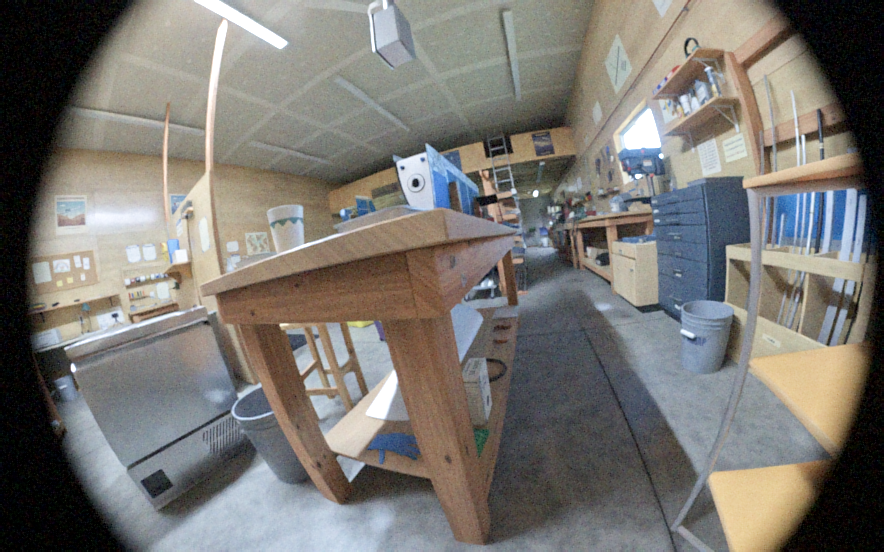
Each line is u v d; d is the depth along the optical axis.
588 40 2.284
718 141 0.996
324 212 6.950
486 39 2.491
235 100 2.311
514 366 1.493
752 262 0.219
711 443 0.498
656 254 1.631
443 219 0.252
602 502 0.493
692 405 0.699
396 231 0.269
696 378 0.832
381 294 0.325
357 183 6.745
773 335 0.554
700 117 0.997
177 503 0.446
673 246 1.321
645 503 0.430
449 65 3.026
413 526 0.542
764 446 0.363
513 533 0.478
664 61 1.186
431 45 2.514
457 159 5.810
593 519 0.450
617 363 1.212
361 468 0.808
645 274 1.689
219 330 1.475
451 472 0.410
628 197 2.232
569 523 0.463
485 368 0.809
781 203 0.622
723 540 0.223
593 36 2.104
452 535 0.502
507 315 1.850
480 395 0.714
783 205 0.611
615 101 2.334
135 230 2.165
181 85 1.543
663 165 1.653
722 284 0.943
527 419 0.987
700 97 0.901
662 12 0.910
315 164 5.651
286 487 0.671
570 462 0.688
